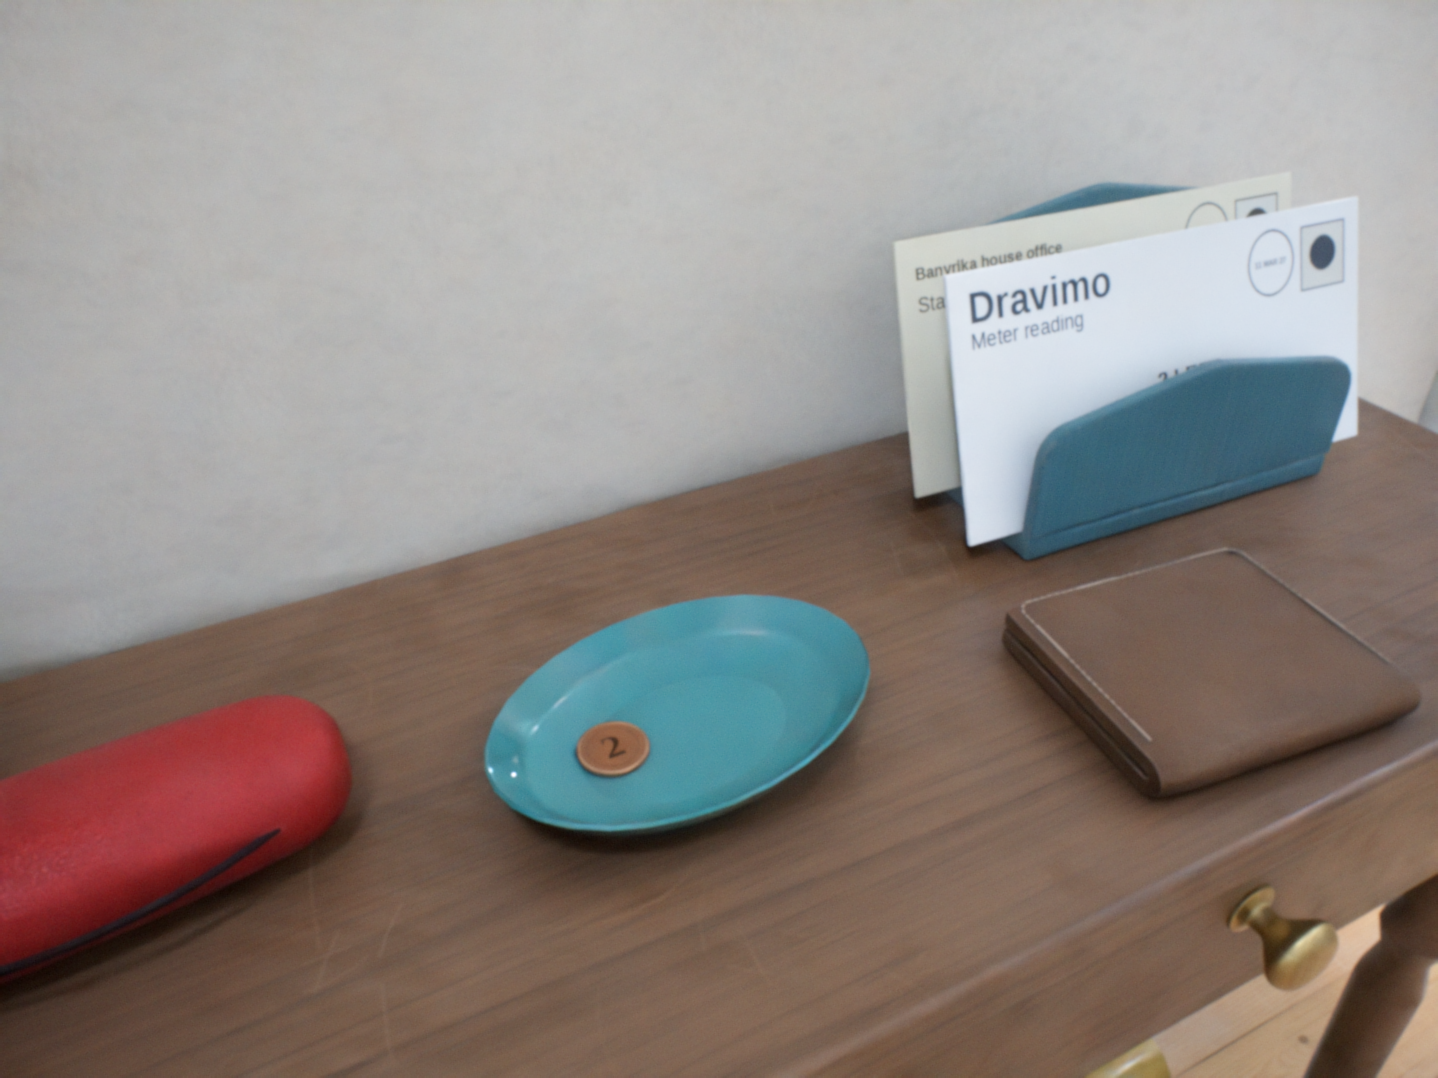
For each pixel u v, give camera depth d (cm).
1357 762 37.9
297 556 47.3
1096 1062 43.9
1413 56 64.0
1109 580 43.4
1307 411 50.1
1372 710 38.0
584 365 49.1
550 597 45.8
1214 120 59.3
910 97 50.0
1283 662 39.5
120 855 30.5
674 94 44.8
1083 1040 41.6
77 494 41.9
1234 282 49.0
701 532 49.6
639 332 49.6
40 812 31.1
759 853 34.9
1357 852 45.1
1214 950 43.2
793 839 35.4
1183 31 55.3
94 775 32.4
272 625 44.5
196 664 42.6
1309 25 59.0
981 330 44.5
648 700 40.0
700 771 37.1
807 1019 30.3
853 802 36.6
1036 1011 38.3
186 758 32.9
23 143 35.7
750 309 51.7
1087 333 46.5
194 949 32.3
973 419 45.2
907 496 51.9
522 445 49.7
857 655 39.5
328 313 42.8
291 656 42.9
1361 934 125.2
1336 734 37.7
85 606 44.2
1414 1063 112.8
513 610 45.1
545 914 33.2
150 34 35.8
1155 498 48.8
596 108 43.7
